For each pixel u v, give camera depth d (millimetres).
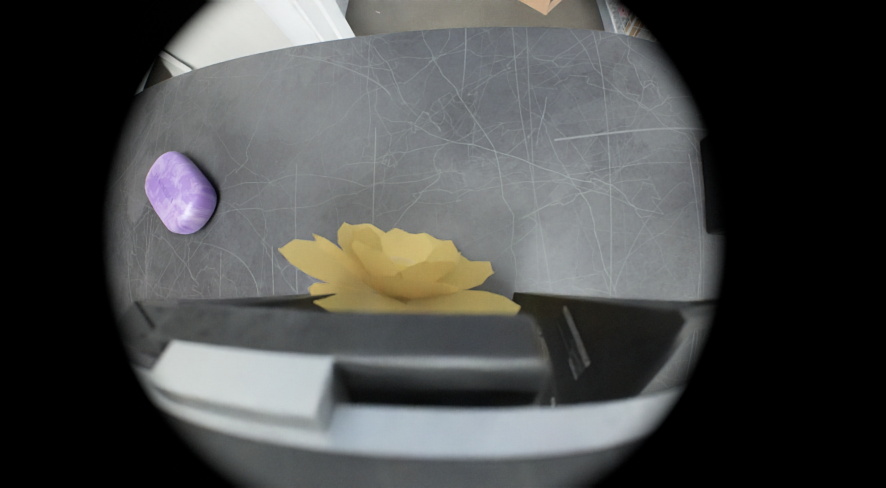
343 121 215
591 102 176
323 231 210
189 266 238
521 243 178
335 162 213
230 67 251
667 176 161
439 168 195
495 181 186
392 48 212
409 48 209
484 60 195
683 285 153
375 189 204
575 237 171
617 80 173
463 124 194
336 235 207
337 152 213
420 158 198
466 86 196
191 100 260
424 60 205
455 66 199
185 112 260
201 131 251
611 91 173
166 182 215
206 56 579
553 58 184
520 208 180
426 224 193
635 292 160
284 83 232
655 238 160
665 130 163
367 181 206
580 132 176
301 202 216
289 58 234
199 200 213
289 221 217
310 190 215
